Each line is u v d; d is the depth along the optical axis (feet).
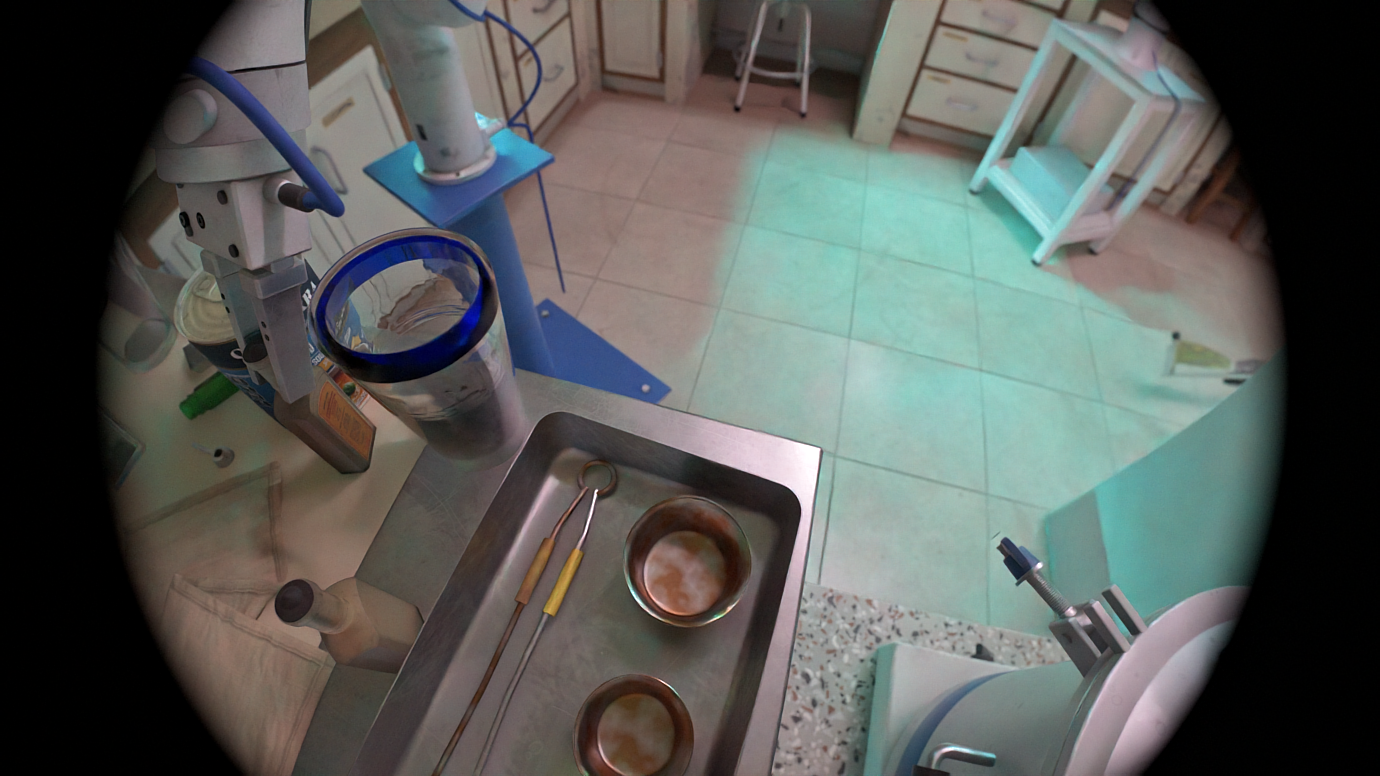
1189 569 2.526
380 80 3.622
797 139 6.937
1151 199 6.664
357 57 3.337
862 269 5.597
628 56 6.844
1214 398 4.911
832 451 4.367
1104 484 3.458
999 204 6.441
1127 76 4.111
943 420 4.590
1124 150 4.459
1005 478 4.299
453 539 1.060
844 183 6.441
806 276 5.491
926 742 1.409
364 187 3.802
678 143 6.745
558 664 0.940
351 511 1.072
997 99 6.334
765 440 1.226
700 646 0.972
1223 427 2.496
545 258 5.444
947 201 6.383
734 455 1.201
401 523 1.071
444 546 1.051
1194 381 5.021
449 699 0.892
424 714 0.866
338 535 1.042
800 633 2.072
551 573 1.032
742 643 0.977
